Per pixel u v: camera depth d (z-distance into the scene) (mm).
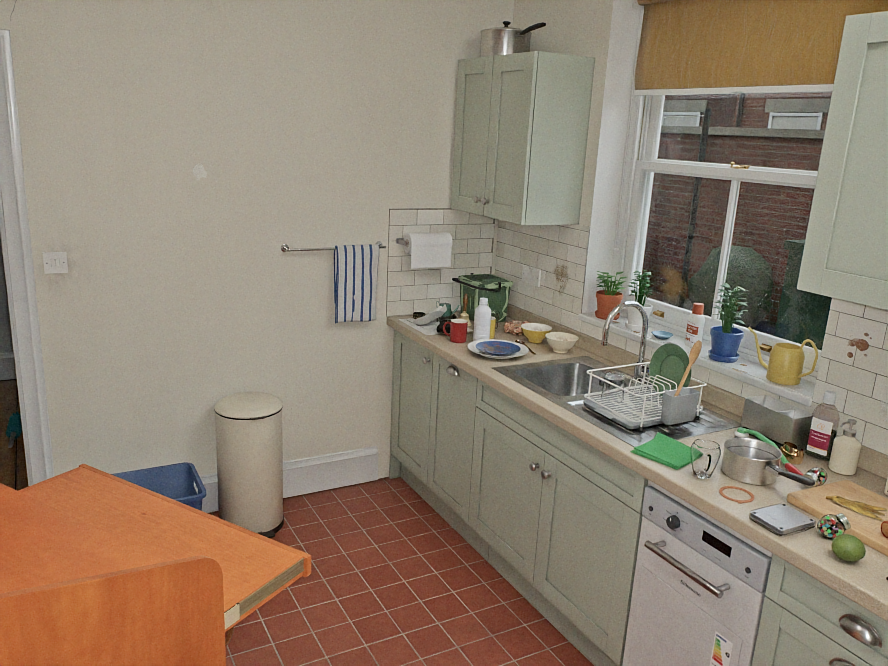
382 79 3460
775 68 2580
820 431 2294
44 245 2967
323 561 3240
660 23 3033
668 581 2225
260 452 3275
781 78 2569
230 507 3335
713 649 2088
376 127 3507
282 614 2880
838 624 1752
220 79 3122
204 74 3087
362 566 3218
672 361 2679
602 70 3167
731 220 2873
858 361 2270
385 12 3385
